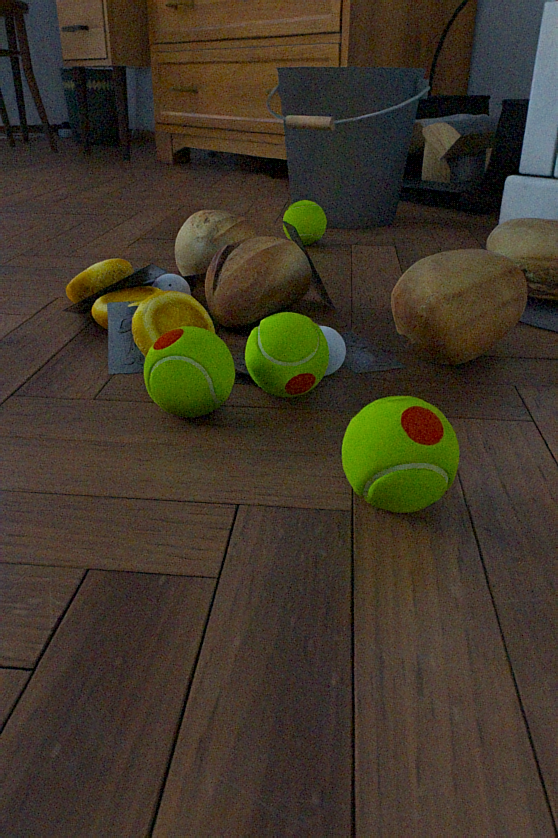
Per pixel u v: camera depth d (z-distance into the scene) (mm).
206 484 429
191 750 258
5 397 543
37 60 3233
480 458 463
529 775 250
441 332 546
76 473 439
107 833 229
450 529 388
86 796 241
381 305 780
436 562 361
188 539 377
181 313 594
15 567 353
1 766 251
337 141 1116
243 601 332
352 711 289
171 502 410
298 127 1096
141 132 3020
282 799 240
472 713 274
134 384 569
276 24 1597
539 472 447
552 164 1035
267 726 268
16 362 611
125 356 604
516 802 240
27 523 389
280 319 524
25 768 250
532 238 740
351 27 1451
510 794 243
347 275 901
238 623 319
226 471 443
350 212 1175
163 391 482
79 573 349
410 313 548
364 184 1152
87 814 235
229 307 665
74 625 316
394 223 1245
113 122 2726
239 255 679
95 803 238
